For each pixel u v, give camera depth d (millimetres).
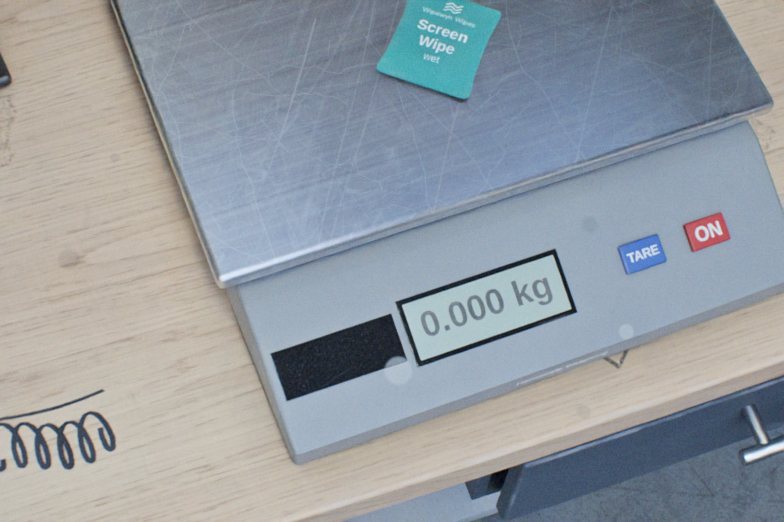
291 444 824
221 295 889
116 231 902
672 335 895
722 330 899
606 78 880
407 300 843
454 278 850
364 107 861
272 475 844
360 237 828
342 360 832
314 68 870
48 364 863
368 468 849
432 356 841
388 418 834
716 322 901
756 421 1116
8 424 845
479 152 853
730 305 884
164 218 908
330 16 887
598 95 874
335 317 835
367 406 833
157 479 838
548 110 868
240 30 879
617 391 878
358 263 842
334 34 881
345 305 837
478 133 858
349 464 849
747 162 890
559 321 858
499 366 849
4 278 885
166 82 861
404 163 847
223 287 817
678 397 881
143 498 833
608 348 865
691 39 896
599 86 877
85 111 936
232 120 852
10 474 833
